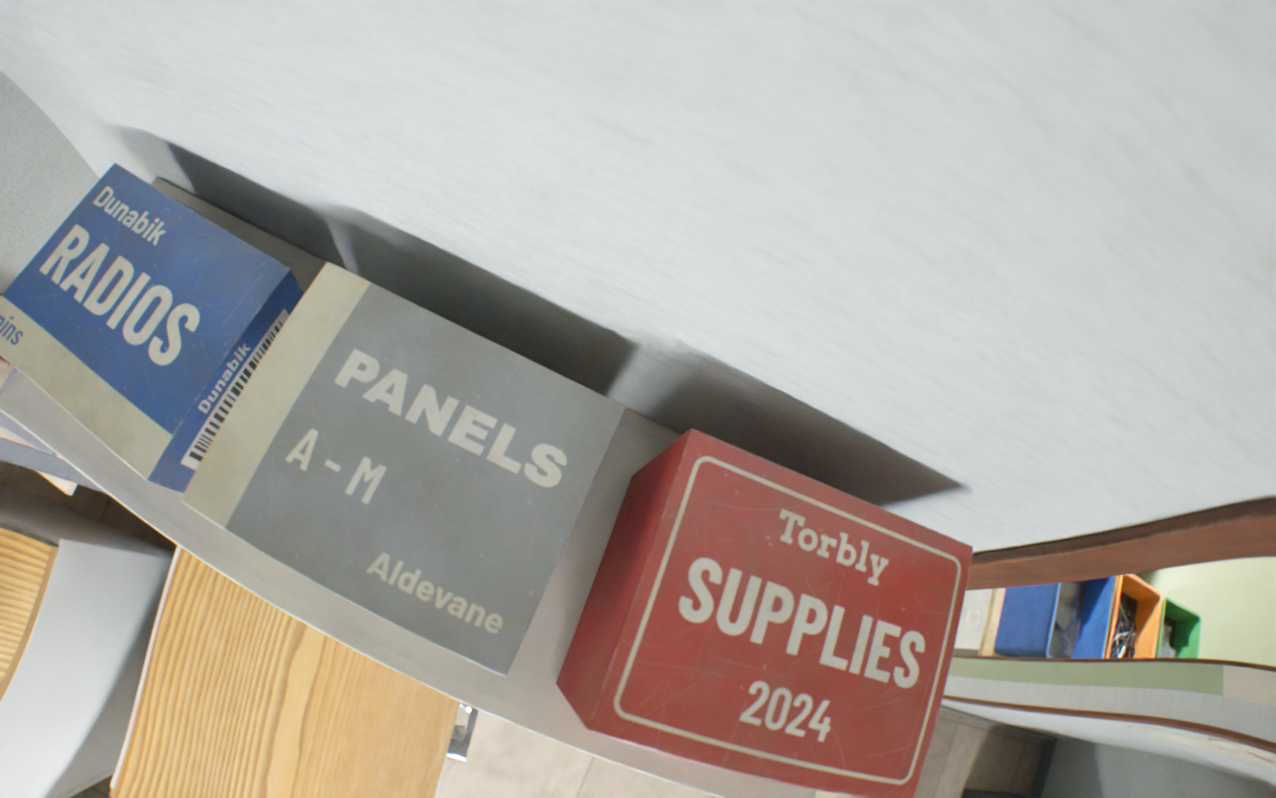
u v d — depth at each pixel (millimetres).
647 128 224
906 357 285
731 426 446
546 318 409
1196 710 832
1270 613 1411
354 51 238
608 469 474
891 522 349
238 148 357
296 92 280
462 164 289
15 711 814
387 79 249
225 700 893
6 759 815
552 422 351
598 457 351
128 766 795
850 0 147
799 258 256
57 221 498
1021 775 1978
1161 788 1470
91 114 391
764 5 160
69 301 323
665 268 303
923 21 142
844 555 335
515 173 280
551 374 361
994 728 2021
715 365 373
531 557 325
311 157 335
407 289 460
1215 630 1549
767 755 289
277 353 325
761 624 312
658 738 281
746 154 216
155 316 339
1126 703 986
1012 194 178
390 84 252
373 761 929
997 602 1682
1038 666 1308
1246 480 229
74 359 314
